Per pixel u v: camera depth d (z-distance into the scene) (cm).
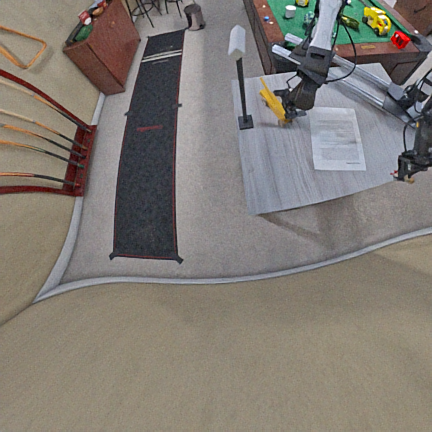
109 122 185.6
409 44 106.1
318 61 49.2
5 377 64.0
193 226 128.8
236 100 83.2
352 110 75.9
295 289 75.8
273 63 109.1
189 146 165.1
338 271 85.1
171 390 42.1
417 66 118.4
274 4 137.6
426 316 50.7
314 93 48.7
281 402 37.0
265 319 55.5
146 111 188.9
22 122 100.8
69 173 132.3
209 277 107.7
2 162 90.4
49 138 119.1
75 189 132.1
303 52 90.3
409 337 45.8
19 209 94.1
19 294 94.8
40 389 54.8
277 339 47.0
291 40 101.0
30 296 97.9
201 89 199.3
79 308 79.5
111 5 180.1
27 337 75.5
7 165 91.8
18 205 93.9
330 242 114.4
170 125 177.7
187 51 235.7
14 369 64.9
